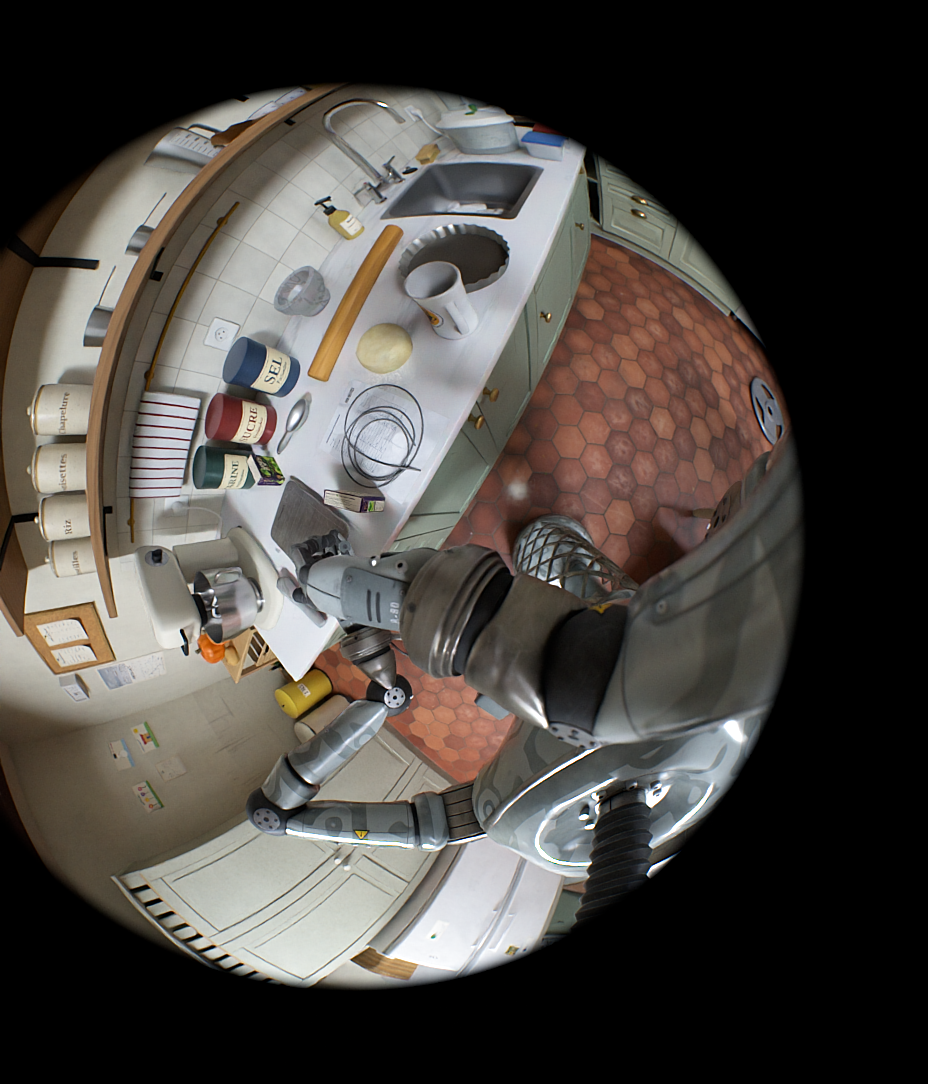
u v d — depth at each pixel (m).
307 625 0.624
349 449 0.488
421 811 0.156
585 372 0.700
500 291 0.257
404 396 0.407
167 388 0.477
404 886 0.449
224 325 0.463
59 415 0.233
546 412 0.877
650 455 0.569
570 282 0.411
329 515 0.516
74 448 0.313
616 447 0.686
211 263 0.310
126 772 0.706
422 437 0.395
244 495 0.750
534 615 0.077
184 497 0.717
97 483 0.313
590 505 0.811
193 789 0.889
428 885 0.433
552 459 0.900
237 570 0.585
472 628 0.083
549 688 0.059
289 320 0.571
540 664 0.066
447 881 0.410
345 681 1.827
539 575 0.852
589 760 0.062
